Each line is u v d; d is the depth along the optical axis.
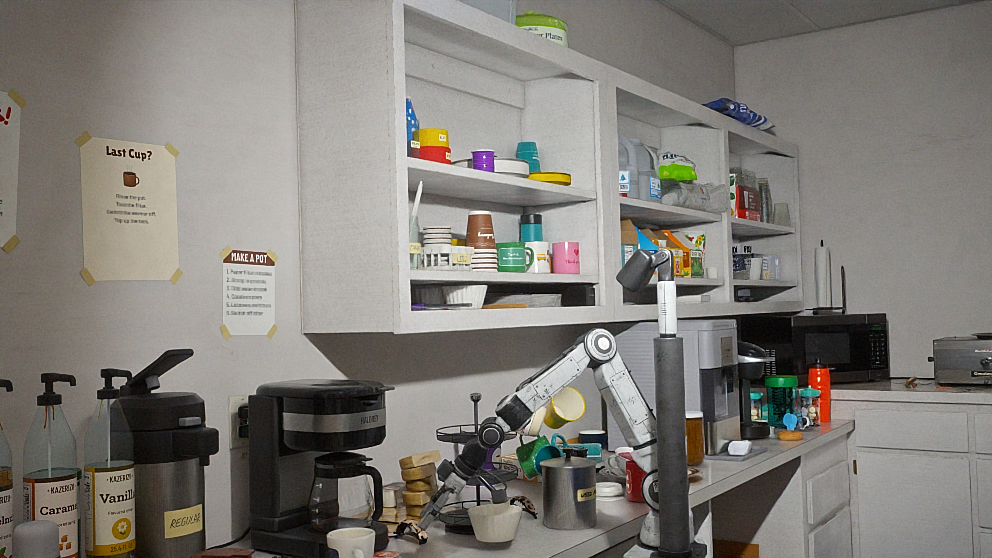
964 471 3.648
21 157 1.714
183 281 1.994
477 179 2.413
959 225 4.241
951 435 3.675
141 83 1.929
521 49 2.566
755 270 4.263
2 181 1.683
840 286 4.529
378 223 2.136
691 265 3.599
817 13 4.325
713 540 3.547
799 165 4.646
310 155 2.260
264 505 1.971
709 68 4.551
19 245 1.704
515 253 2.582
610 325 3.202
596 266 2.944
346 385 1.923
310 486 2.035
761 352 3.423
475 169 2.402
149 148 1.937
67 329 1.774
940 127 4.290
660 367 1.657
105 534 1.480
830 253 4.557
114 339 1.854
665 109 3.603
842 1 4.161
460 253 2.356
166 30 1.985
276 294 2.207
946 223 4.271
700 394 3.026
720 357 3.066
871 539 3.836
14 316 1.691
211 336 2.048
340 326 2.198
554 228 3.031
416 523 2.017
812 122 4.613
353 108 2.183
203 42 2.063
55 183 1.766
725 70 4.730
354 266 2.176
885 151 4.422
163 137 1.967
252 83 2.173
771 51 4.731
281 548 1.941
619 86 3.049
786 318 4.042
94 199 1.830
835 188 4.548
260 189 2.180
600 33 3.622
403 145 2.132
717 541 3.538
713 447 3.003
